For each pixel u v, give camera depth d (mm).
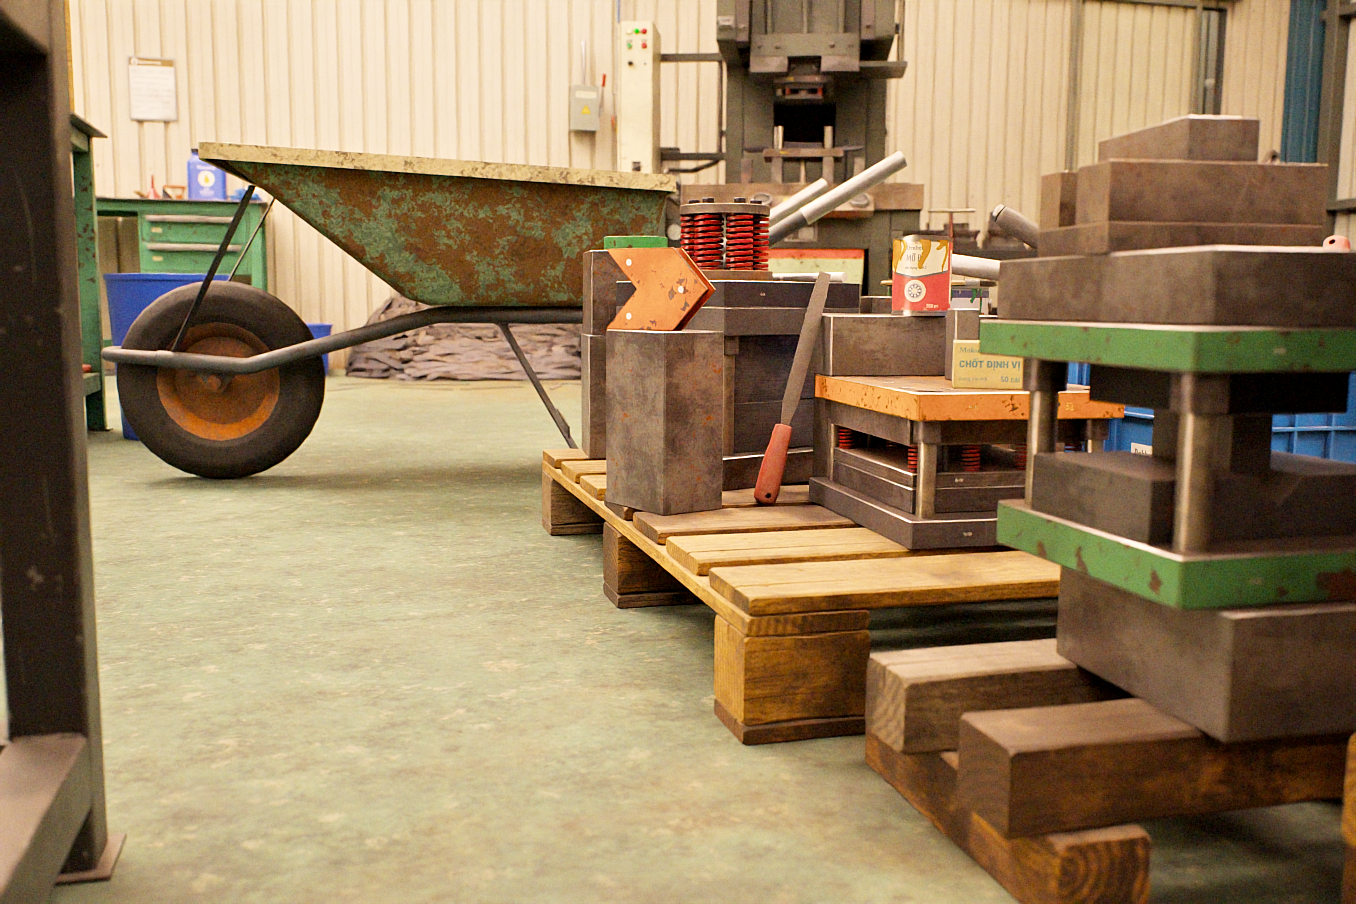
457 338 5988
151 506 2302
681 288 1474
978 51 7543
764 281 1675
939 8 7439
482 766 1036
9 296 778
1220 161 871
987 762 784
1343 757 826
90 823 831
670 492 1472
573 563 1834
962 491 1332
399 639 1419
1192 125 864
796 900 809
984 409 1283
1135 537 816
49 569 804
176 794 973
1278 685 774
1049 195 952
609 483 1564
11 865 635
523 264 2456
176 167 6394
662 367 1451
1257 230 876
